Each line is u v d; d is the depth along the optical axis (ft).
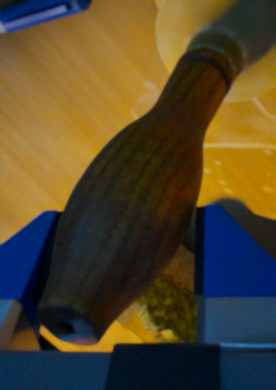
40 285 0.335
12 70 0.902
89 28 0.793
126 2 0.743
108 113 0.892
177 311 0.969
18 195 1.136
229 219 0.354
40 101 0.928
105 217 0.325
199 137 0.410
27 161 1.050
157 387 0.212
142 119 0.398
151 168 0.350
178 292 0.990
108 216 0.325
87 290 0.305
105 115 0.898
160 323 0.936
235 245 0.331
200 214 0.366
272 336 0.264
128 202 0.331
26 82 0.909
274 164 0.845
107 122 0.907
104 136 0.932
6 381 0.229
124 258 0.318
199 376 0.214
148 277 0.333
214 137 0.850
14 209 1.176
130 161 0.352
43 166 1.043
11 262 0.343
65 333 0.318
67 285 0.307
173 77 0.463
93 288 0.306
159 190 0.343
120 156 0.357
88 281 0.307
